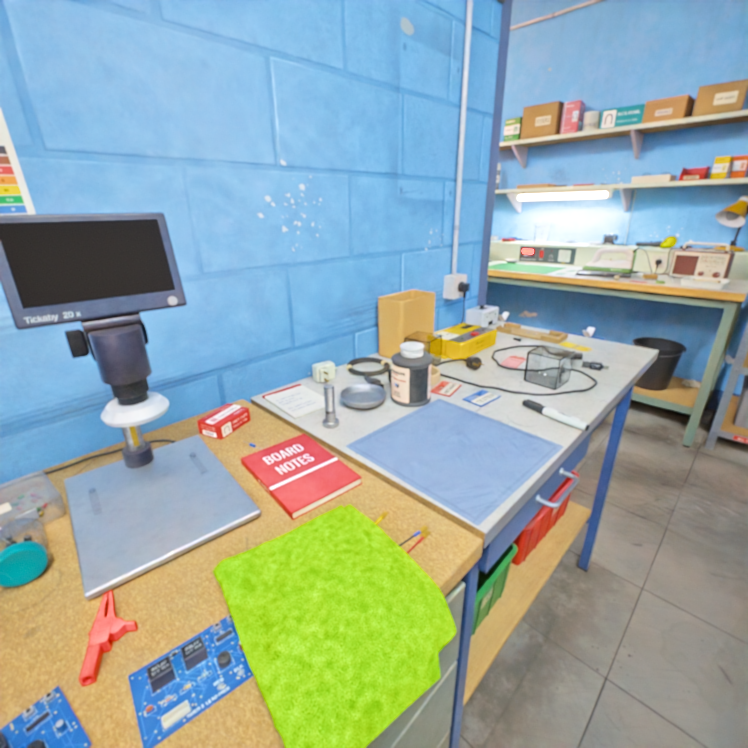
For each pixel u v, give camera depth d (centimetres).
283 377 97.7
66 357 65.4
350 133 93.6
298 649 35.9
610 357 112.6
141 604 42.7
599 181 271.3
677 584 141.7
